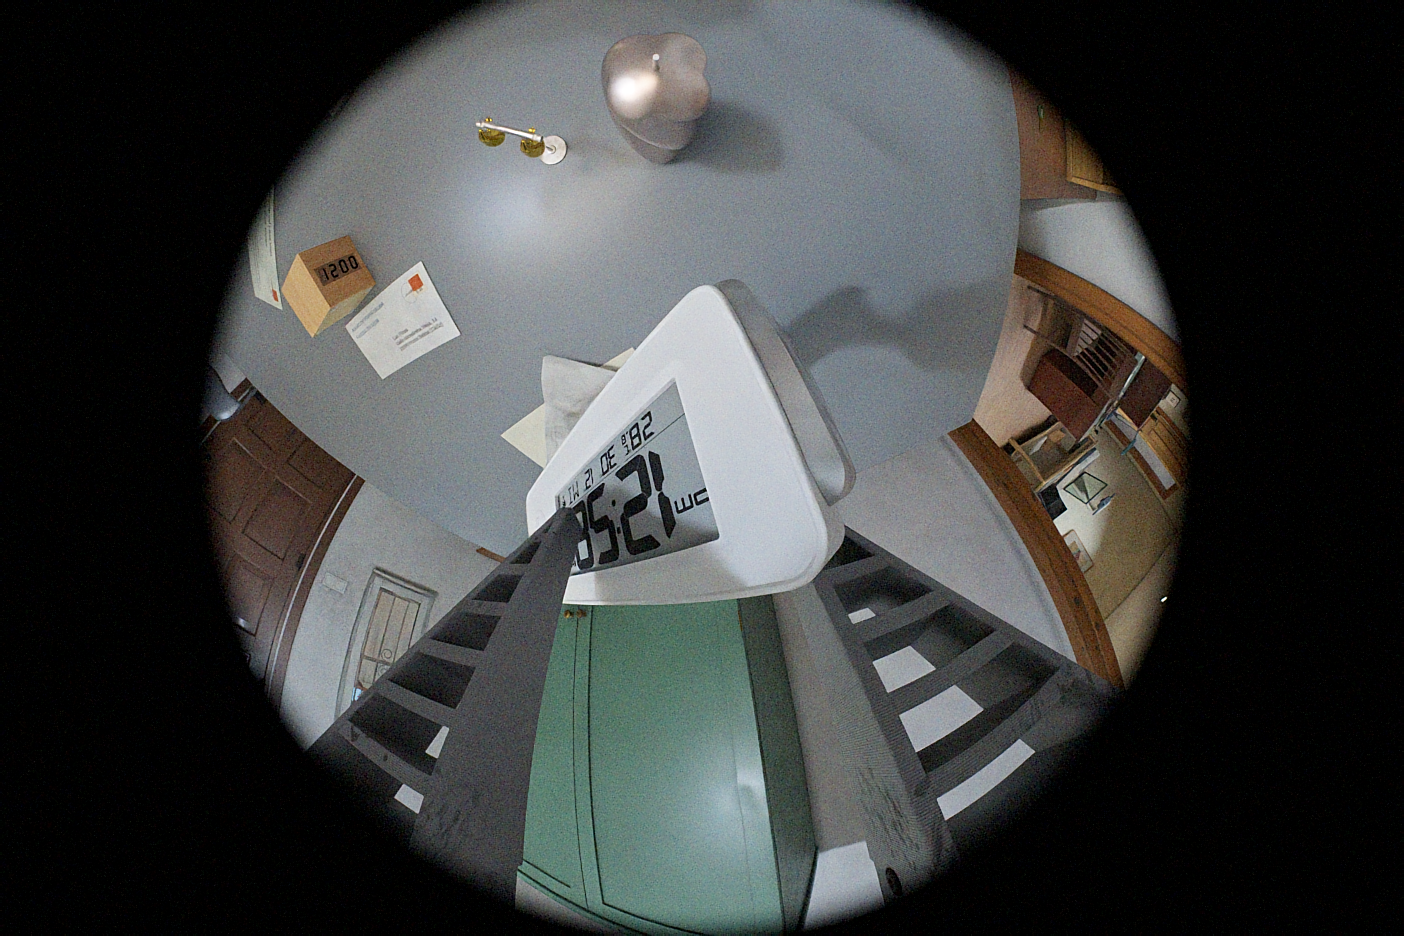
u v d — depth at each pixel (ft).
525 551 0.192
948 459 3.550
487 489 1.687
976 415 5.827
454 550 5.274
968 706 1.523
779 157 0.581
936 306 0.968
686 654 2.027
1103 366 2.679
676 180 0.633
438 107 0.253
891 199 0.646
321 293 0.362
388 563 3.557
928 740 1.523
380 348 0.794
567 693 2.080
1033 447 6.927
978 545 2.619
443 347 0.902
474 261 0.695
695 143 0.547
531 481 1.659
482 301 0.812
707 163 0.598
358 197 0.328
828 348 1.148
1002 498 2.455
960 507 3.054
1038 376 4.518
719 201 0.694
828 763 1.885
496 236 0.656
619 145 0.528
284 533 1.575
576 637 2.507
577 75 0.329
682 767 1.356
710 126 0.507
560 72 0.309
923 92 0.299
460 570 5.207
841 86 0.366
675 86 0.236
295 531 1.818
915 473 3.743
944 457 3.607
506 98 0.324
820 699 2.503
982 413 5.788
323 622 1.737
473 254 0.675
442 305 0.767
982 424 6.191
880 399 1.409
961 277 0.839
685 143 0.443
